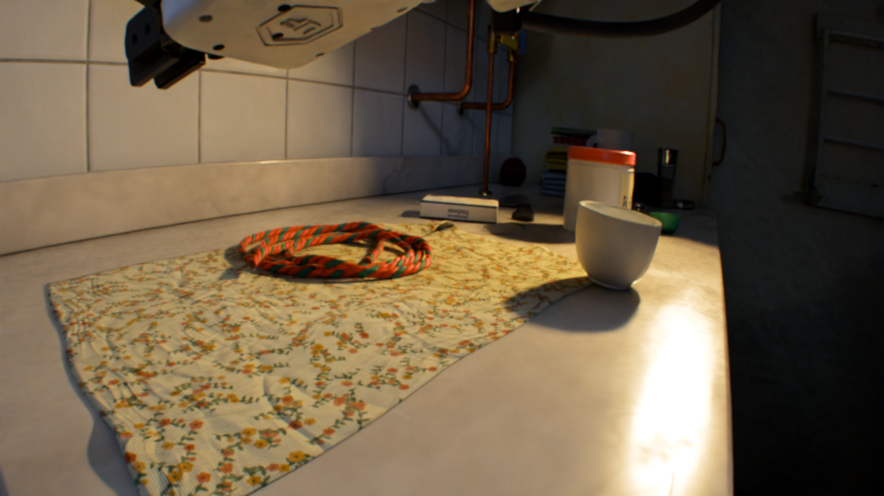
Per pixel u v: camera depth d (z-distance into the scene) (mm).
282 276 360
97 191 427
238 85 591
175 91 512
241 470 147
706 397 215
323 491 145
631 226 355
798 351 1377
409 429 184
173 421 165
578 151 607
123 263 359
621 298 365
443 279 379
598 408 206
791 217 1349
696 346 277
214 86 559
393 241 469
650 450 175
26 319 230
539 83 1324
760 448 1475
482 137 1226
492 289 364
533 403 209
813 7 1213
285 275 363
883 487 1222
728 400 213
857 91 1175
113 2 422
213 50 184
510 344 270
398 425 186
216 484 138
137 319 253
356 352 245
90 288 291
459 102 1088
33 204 366
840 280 1276
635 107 1189
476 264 427
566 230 644
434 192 962
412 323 288
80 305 260
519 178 1193
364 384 214
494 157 1255
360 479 153
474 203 659
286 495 141
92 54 413
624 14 1167
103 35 420
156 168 487
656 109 1159
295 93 681
